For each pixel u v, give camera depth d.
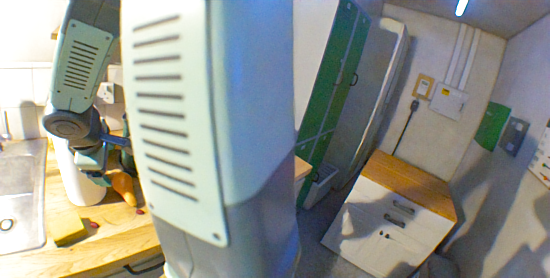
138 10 0.073
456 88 2.260
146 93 0.077
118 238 0.382
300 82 1.115
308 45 1.075
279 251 0.104
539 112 0.811
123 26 0.079
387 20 1.888
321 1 1.012
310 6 1.055
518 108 1.144
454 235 1.322
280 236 0.105
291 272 0.103
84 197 0.403
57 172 0.450
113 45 0.161
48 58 0.495
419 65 2.583
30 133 0.485
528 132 0.889
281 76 0.100
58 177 0.437
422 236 1.054
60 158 0.354
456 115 2.175
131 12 0.075
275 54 0.092
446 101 2.261
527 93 1.045
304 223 1.716
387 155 1.714
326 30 1.005
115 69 0.715
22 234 0.297
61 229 0.295
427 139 2.527
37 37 0.441
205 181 0.072
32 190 0.440
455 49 2.206
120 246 0.365
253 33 0.072
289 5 0.109
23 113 0.452
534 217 0.513
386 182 1.261
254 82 0.074
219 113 0.067
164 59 0.070
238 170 0.072
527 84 1.074
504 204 0.849
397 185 1.249
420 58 2.568
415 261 1.061
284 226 0.112
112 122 0.770
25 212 0.362
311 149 1.391
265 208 0.085
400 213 1.157
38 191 0.351
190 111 0.069
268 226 0.089
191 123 0.070
